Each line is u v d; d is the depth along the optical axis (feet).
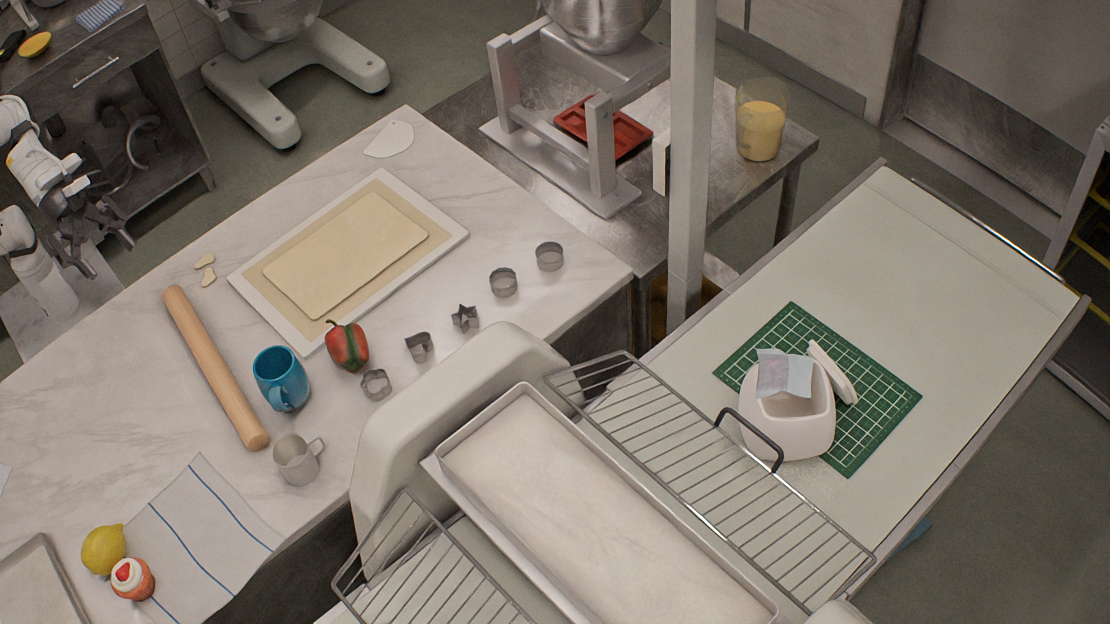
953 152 10.042
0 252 6.080
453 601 4.584
